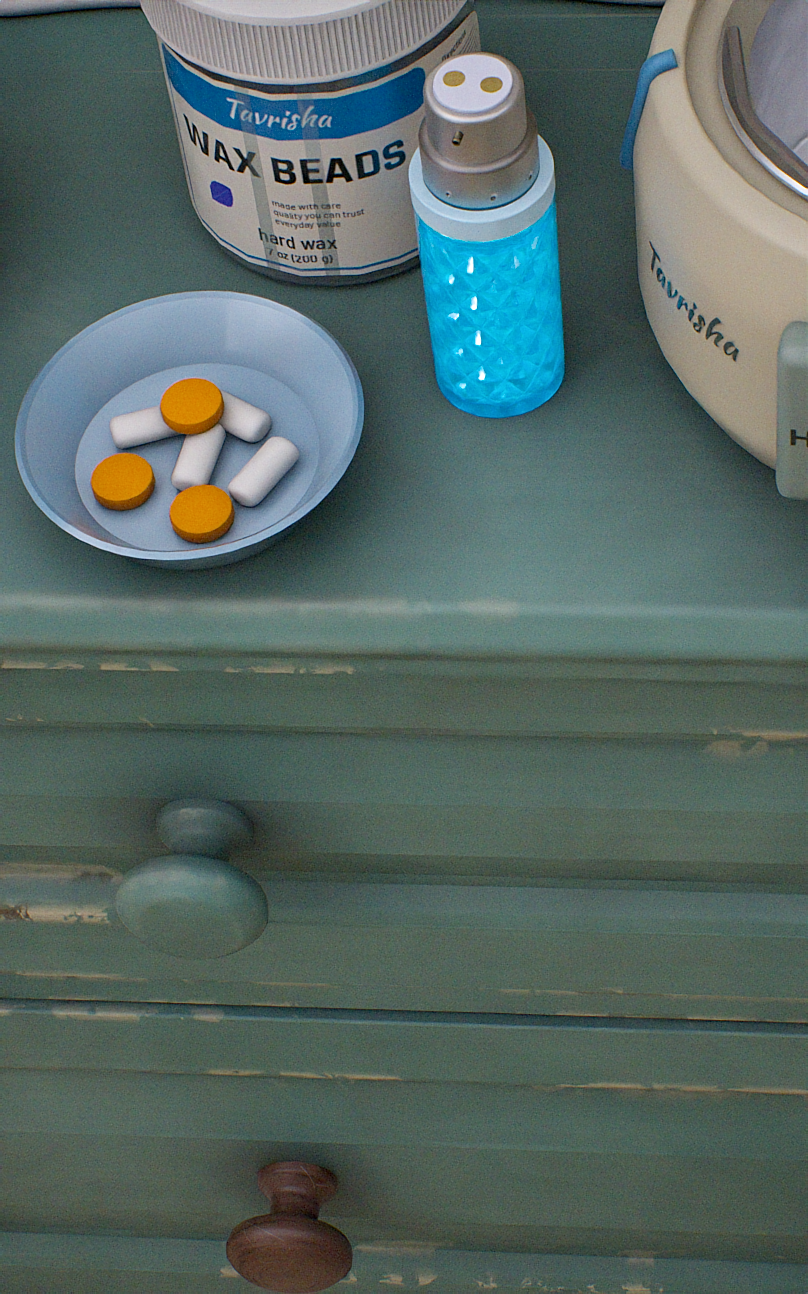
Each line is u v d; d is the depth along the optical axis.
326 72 0.699
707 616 0.692
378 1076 0.913
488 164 0.669
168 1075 0.940
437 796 0.792
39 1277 1.051
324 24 0.689
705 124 0.670
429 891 0.838
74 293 0.769
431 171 0.676
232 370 0.739
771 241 0.645
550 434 0.727
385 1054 0.902
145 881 0.782
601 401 0.732
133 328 0.737
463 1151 0.950
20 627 0.714
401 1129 0.946
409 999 0.880
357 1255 1.027
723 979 0.850
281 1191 0.966
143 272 0.771
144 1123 0.957
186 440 0.720
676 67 0.675
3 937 0.866
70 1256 1.040
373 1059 0.905
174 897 0.780
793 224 0.644
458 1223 0.993
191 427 0.717
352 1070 0.912
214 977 0.874
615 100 0.792
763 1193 0.955
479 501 0.717
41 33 0.828
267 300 0.733
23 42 0.826
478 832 0.802
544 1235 1.000
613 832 0.797
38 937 0.865
